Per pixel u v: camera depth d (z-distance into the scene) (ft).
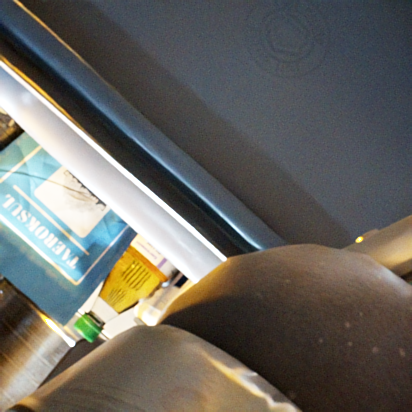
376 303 0.175
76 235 2.311
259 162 0.978
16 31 0.917
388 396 0.167
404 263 0.198
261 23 1.007
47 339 3.892
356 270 0.184
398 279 0.189
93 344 3.274
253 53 1.000
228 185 0.962
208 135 0.971
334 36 1.019
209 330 0.176
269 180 0.977
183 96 0.973
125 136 0.923
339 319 0.170
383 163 1.005
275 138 0.988
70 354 3.254
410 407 0.168
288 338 0.167
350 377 0.165
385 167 1.004
